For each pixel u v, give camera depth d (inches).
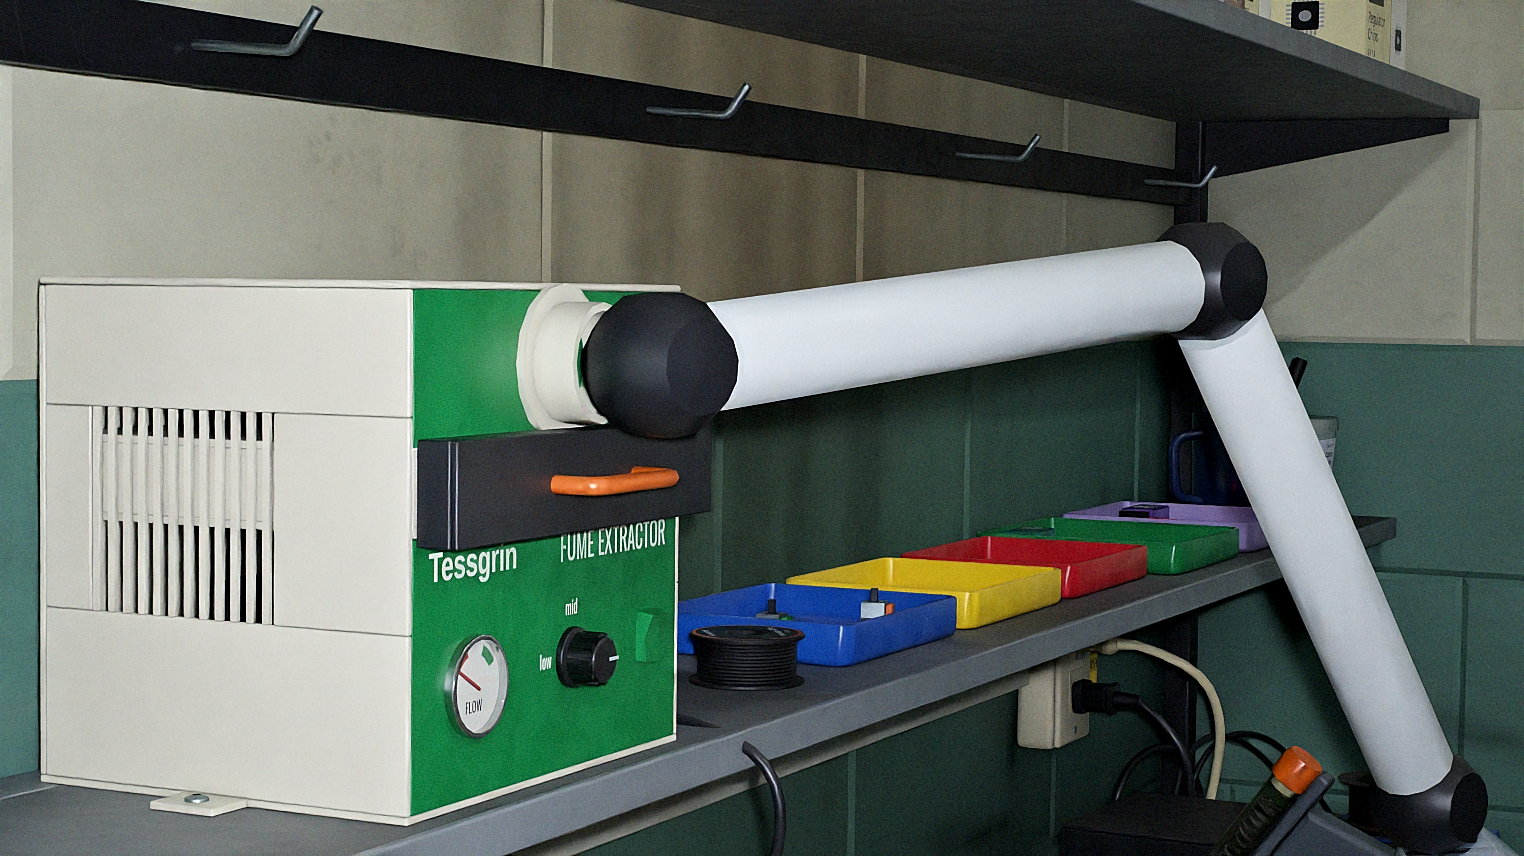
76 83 39.99
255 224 44.14
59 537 37.81
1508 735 87.08
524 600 37.87
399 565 35.17
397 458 35.10
